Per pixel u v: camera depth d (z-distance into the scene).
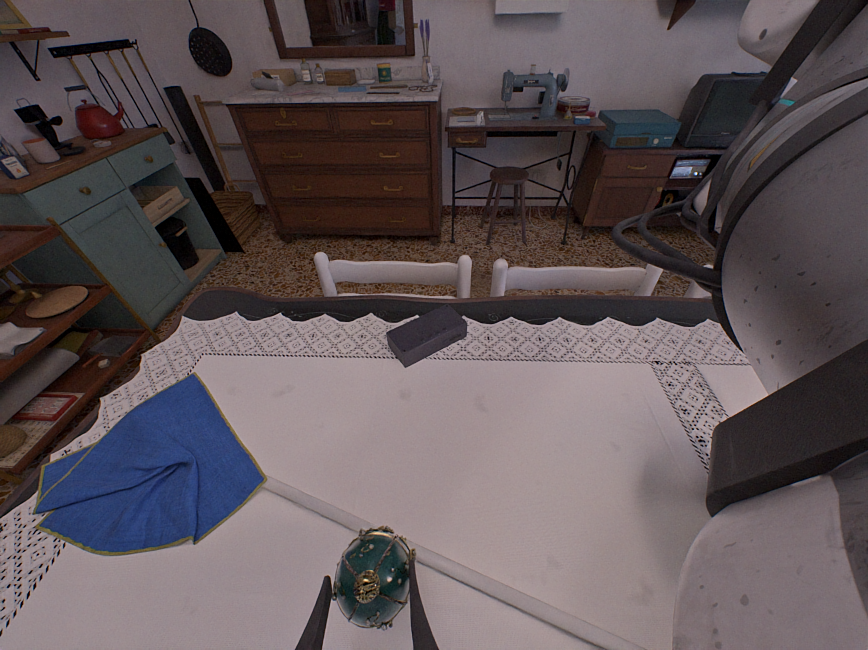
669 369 0.585
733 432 0.074
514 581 0.377
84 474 0.470
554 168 2.456
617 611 0.356
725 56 1.961
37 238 1.156
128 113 1.986
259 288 2.091
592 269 0.829
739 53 1.947
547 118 1.963
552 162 2.428
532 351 0.621
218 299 0.756
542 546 0.400
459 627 0.350
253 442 0.504
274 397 0.561
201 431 0.513
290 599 0.370
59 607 0.369
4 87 1.448
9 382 1.261
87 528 0.424
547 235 2.478
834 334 0.067
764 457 0.062
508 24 1.925
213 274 2.213
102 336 1.584
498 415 0.528
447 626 0.351
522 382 0.572
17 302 1.347
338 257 2.327
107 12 1.854
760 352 0.092
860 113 0.081
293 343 0.651
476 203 2.680
